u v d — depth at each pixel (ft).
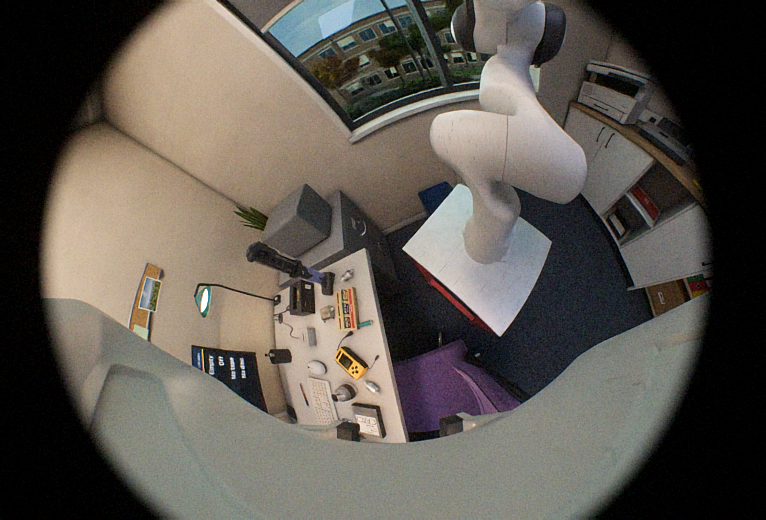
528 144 0.206
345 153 2.216
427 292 3.564
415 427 1.294
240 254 2.177
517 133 0.216
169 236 0.677
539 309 1.883
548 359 1.246
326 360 1.533
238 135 1.067
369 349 1.347
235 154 1.330
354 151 2.217
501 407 0.275
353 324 1.452
